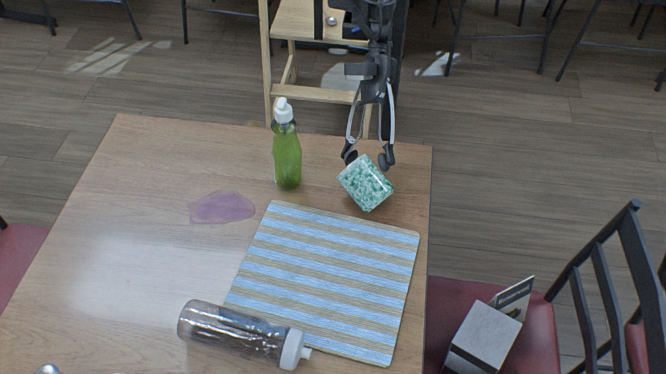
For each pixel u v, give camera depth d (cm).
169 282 107.7
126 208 119.3
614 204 216.2
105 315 103.3
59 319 102.8
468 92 258.2
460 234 207.1
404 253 111.4
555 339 129.6
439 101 254.2
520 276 195.7
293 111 249.9
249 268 109.2
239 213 118.3
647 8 302.2
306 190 122.4
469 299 134.8
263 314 102.9
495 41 283.2
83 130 242.1
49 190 220.6
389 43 110.8
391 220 117.2
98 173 125.6
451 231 208.0
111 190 122.4
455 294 135.7
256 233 114.5
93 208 119.2
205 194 121.7
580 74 266.5
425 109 250.8
